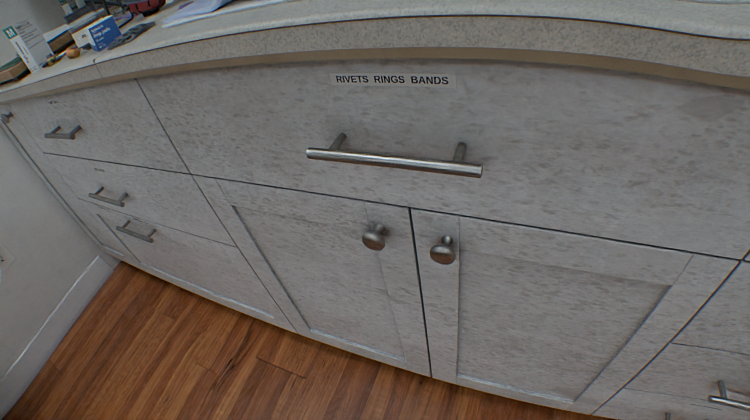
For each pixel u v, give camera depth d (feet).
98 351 3.795
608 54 0.655
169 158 1.844
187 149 1.705
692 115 0.707
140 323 4.015
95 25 1.407
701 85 0.650
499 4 0.699
